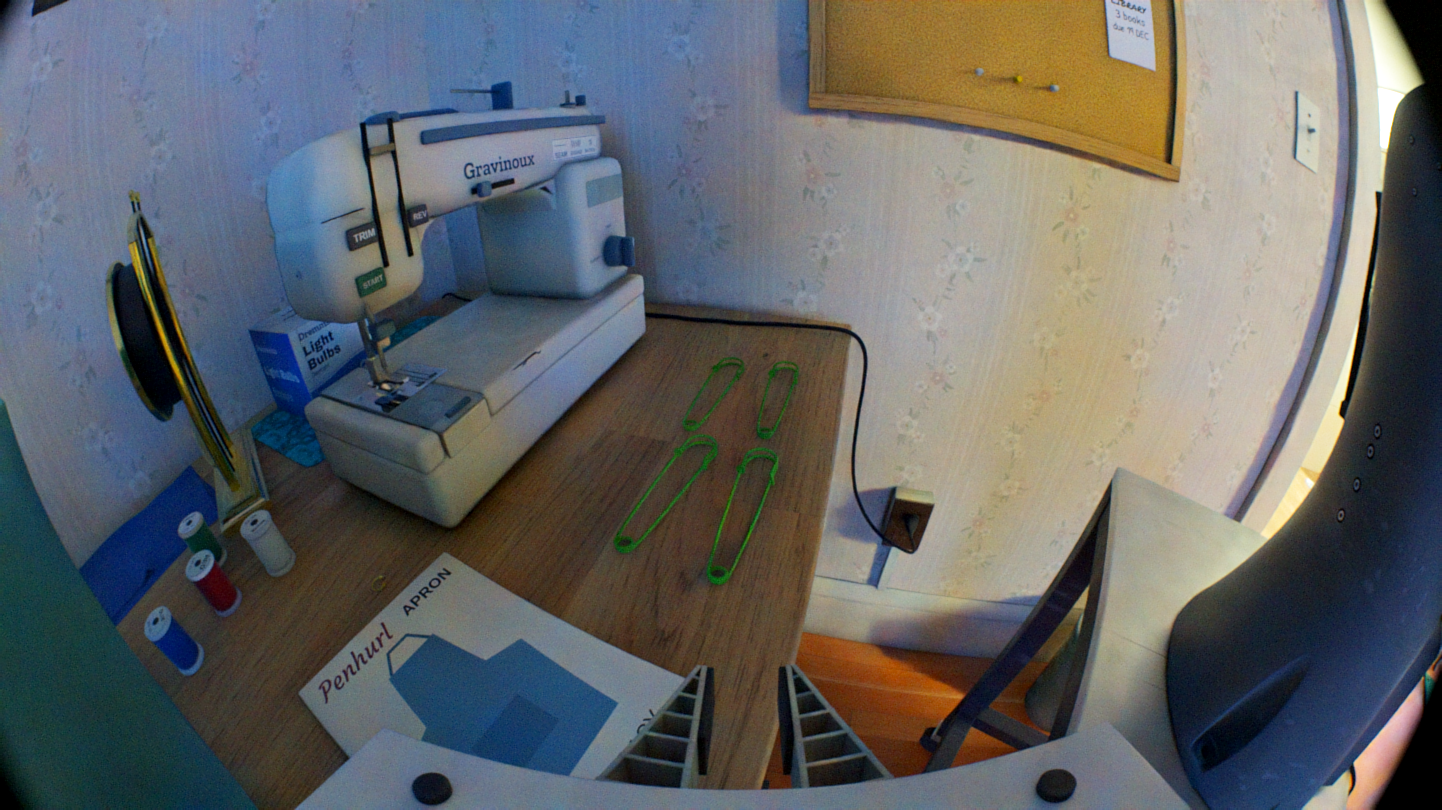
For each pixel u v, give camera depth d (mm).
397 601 263
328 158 207
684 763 85
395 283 275
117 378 280
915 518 735
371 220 246
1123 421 569
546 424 417
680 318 655
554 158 406
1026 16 367
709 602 280
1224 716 122
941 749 574
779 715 115
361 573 285
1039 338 572
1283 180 275
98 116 164
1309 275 301
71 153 145
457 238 814
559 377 427
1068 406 598
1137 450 578
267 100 400
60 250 169
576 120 423
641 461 400
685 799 52
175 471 371
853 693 872
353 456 320
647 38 546
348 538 313
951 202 535
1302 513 124
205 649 196
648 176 651
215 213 382
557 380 424
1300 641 86
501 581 291
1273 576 131
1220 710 125
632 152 639
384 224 255
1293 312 344
